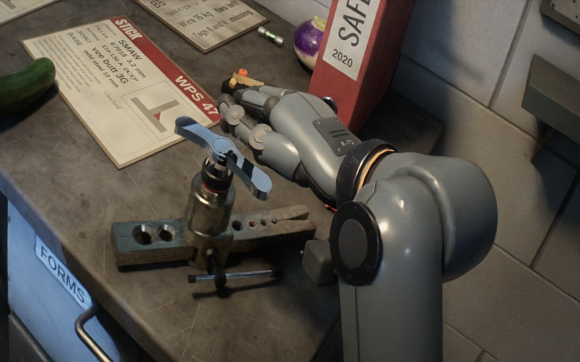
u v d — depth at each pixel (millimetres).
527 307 985
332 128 480
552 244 937
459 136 1025
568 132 731
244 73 925
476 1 962
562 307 938
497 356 1040
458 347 1095
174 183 730
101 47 936
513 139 959
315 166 456
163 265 619
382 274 317
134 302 569
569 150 894
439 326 318
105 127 779
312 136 471
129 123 800
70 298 664
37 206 637
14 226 715
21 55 864
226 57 1017
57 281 675
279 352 559
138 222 624
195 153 789
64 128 759
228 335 563
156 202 695
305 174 467
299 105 499
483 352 1062
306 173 464
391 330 310
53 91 816
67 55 893
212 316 578
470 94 999
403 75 1077
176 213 688
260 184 572
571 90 820
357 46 785
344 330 338
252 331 574
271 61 1045
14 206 664
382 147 435
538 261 959
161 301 579
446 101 1031
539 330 974
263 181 576
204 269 625
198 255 617
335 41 805
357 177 422
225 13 1142
